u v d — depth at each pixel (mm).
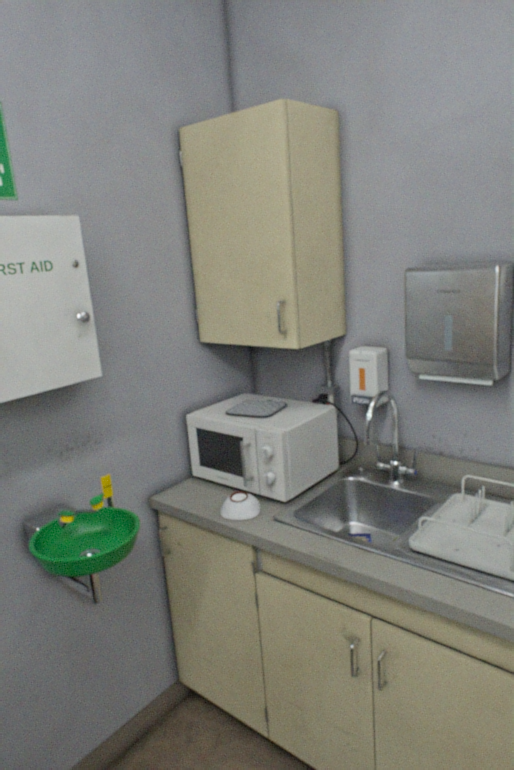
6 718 1702
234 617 1916
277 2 1952
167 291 2014
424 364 1785
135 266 1897
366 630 1549
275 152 1731
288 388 2324
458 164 1693
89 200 1740
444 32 1634
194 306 2122
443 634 1414
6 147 1531
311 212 1837
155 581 2110
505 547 1535
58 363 1550
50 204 1644
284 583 1728
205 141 1899
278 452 1844
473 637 1361
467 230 1720
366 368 1950
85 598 1877
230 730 2122
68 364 1573
